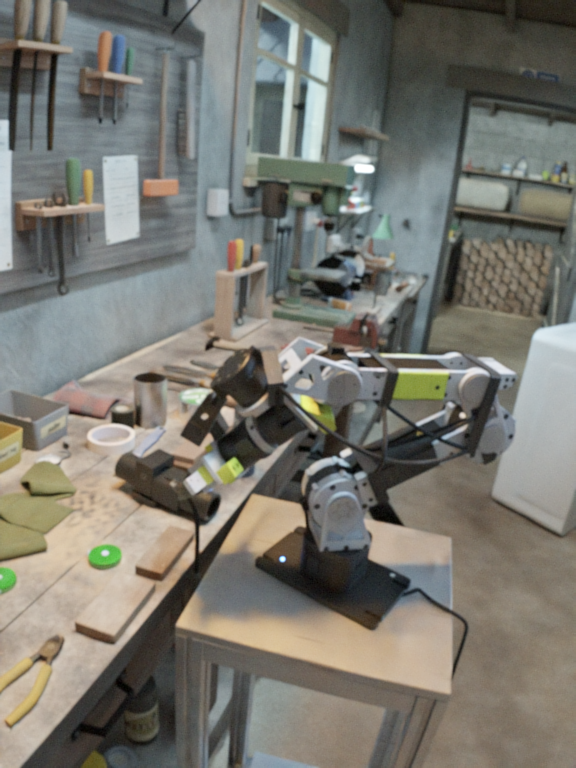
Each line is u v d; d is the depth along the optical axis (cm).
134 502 102.3
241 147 215.1
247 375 69.8
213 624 77.4
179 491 81.4
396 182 443.0
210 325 210.7
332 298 258.0
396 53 410.1
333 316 237.3
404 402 395.9
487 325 623.8
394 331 335.7
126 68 130.6
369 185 434.9
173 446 122.7
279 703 167.7
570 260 442.1
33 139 114.9
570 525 260.6
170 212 172.4
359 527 81.2
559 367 242.8
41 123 115.7
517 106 609.9
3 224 113.2
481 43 386.5
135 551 90.0
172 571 86.5
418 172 435.1
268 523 99.8
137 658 87.0
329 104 309.5
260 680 174.9
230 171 210.8
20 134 111.0
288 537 94.9
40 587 80.6
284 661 74.1
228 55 189.3
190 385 155.3
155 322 183.3
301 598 83.5
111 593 78.5
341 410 219.1
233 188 212.1
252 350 70.6
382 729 116.3
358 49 332.5
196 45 163.7
